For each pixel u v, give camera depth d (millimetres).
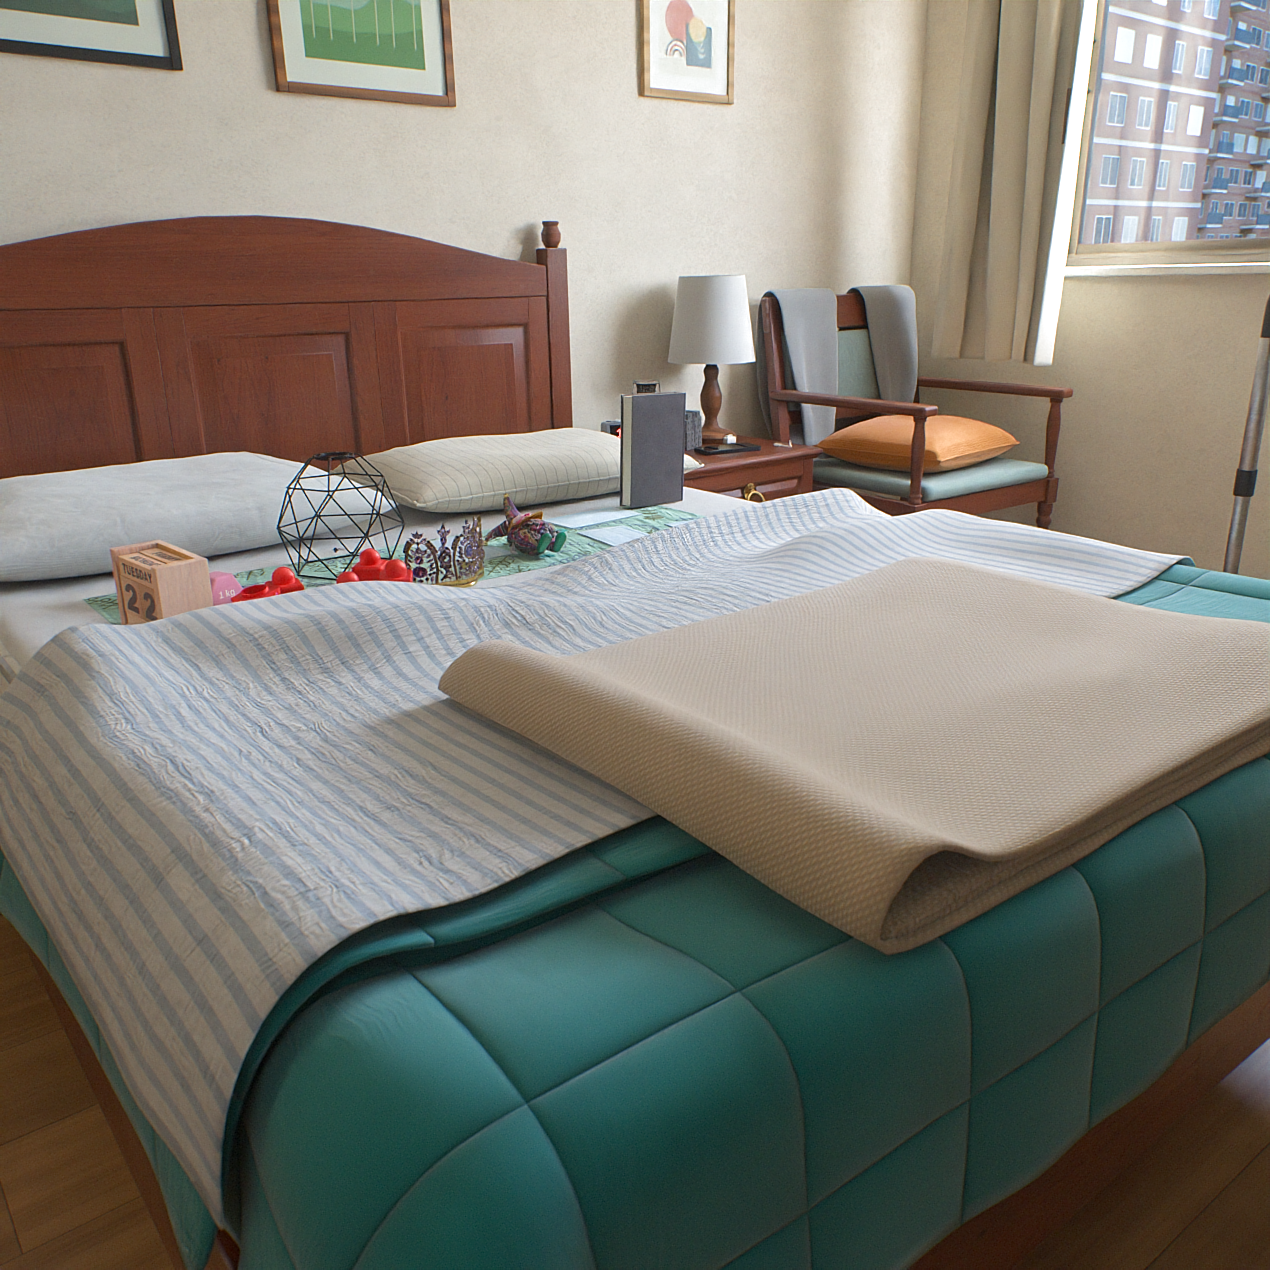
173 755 970
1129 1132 1019
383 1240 571
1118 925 865
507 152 2592
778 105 3055
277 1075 669
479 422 2650
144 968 764
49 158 2044
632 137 2791
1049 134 2907
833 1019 695
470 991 699
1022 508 3400
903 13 3260
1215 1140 1336
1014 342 3079
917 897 770
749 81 2975
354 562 1827
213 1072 662
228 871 786
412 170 2463
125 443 2184
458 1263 554
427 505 2032
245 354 2282
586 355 2859
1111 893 860
